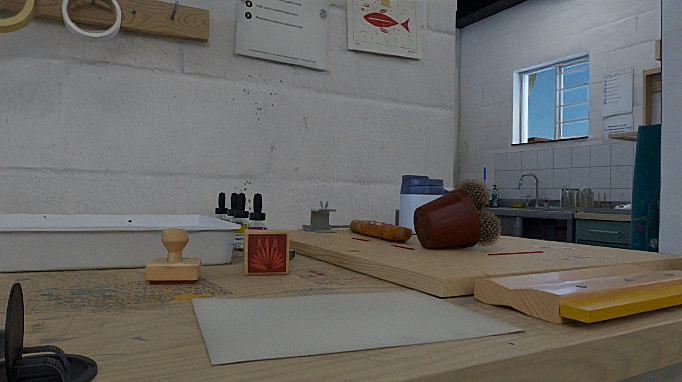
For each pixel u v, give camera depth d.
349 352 0.273
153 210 0.897
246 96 0.977
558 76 3.655
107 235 0.524
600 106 3.222
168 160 0.907
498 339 0.303
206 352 0.266
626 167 3.039
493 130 4.115
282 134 1.016
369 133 1.115
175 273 0.454
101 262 0.524
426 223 0.640
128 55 0.872
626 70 3.049
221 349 0.269
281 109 1.014
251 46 0.971
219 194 0.865
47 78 0.813
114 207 0.866
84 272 0.507
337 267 0.594
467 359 0.264
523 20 3.832
